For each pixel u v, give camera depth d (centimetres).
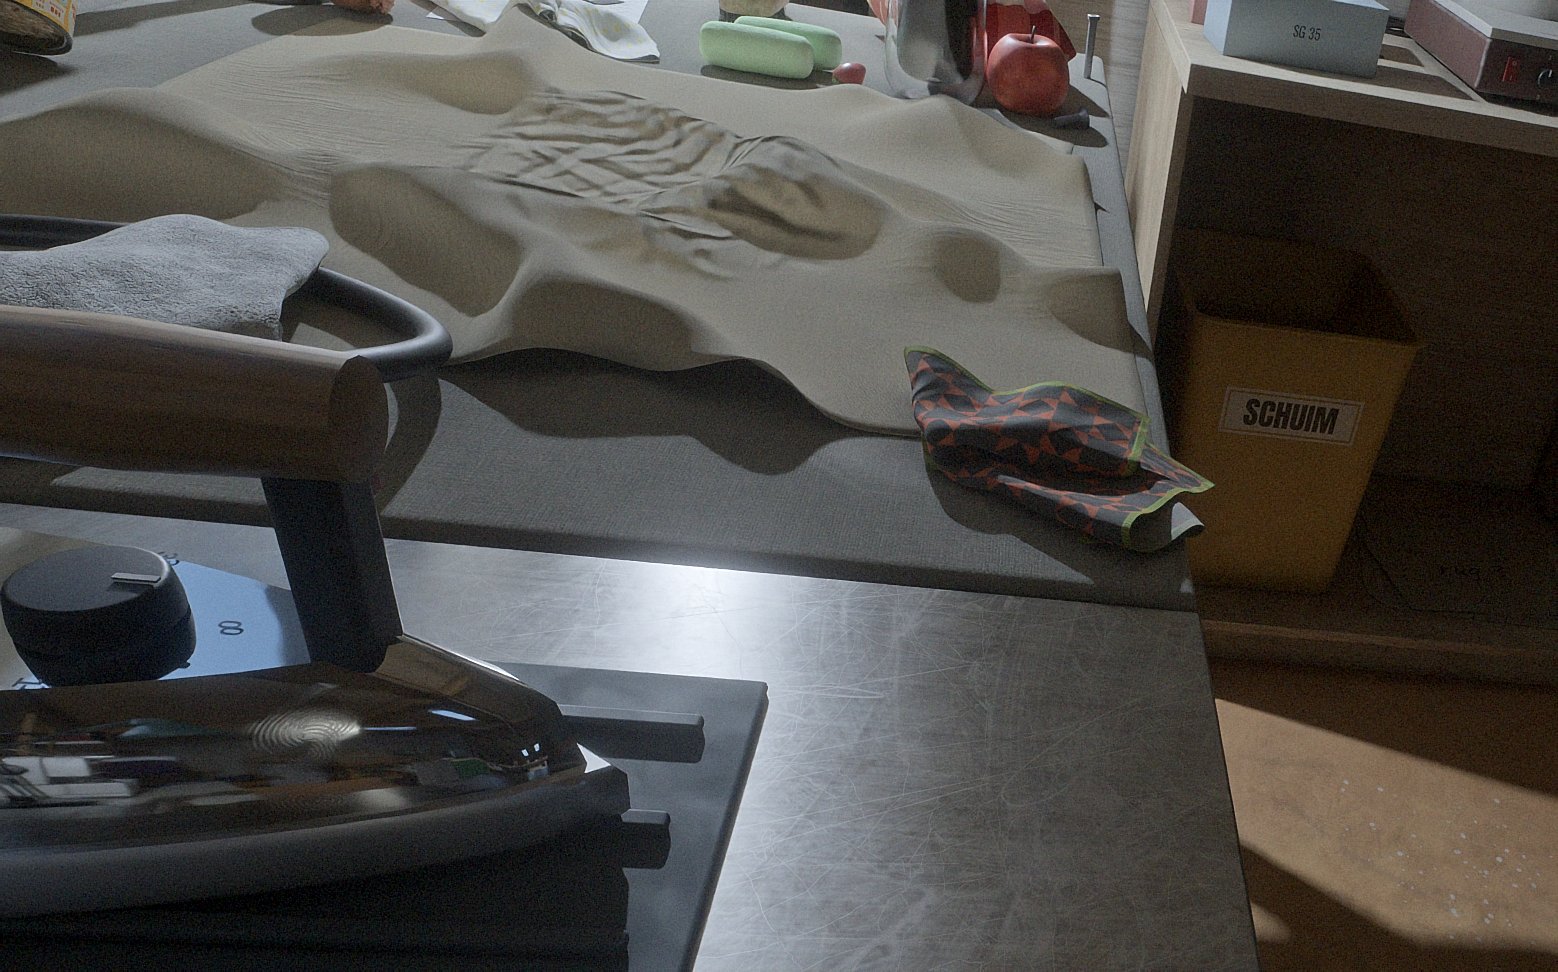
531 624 43.7
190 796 30.1
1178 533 54.6
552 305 57.1
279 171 66.9
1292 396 186.7
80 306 49.8
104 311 50.1
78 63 79.8
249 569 43.4
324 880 32.2
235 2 96.9
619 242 68.7
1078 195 93.6
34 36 79.5
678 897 34.7
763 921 35.1
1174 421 195.4
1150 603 52.0
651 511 50.0
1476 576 224.8
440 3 104.6
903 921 36.0
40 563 30.2
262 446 27.2
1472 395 245.9
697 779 38.5
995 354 68.3
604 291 58.0
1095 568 52.5
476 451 51.3
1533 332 239.5
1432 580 220.8
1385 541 229.4
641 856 35.7
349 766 31.3
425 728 31.8
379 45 94.0
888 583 50.0
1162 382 211.2
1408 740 199.1
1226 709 197.1
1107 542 53.3
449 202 64.7
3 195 62.1
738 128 93.4
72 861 29.6
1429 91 159.4
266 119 77.4
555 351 59.6
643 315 58.3
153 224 57.1
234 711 30.1
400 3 105.3
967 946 35.7
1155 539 54.4
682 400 58.0
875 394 61.7
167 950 30.6
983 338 69.8
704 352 57.7
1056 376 67.4
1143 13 201.8
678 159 83.7
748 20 108.5
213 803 30.4
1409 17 188.4
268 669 30.5
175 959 30.5
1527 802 191.7
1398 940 163.4
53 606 29.1
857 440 57.8
